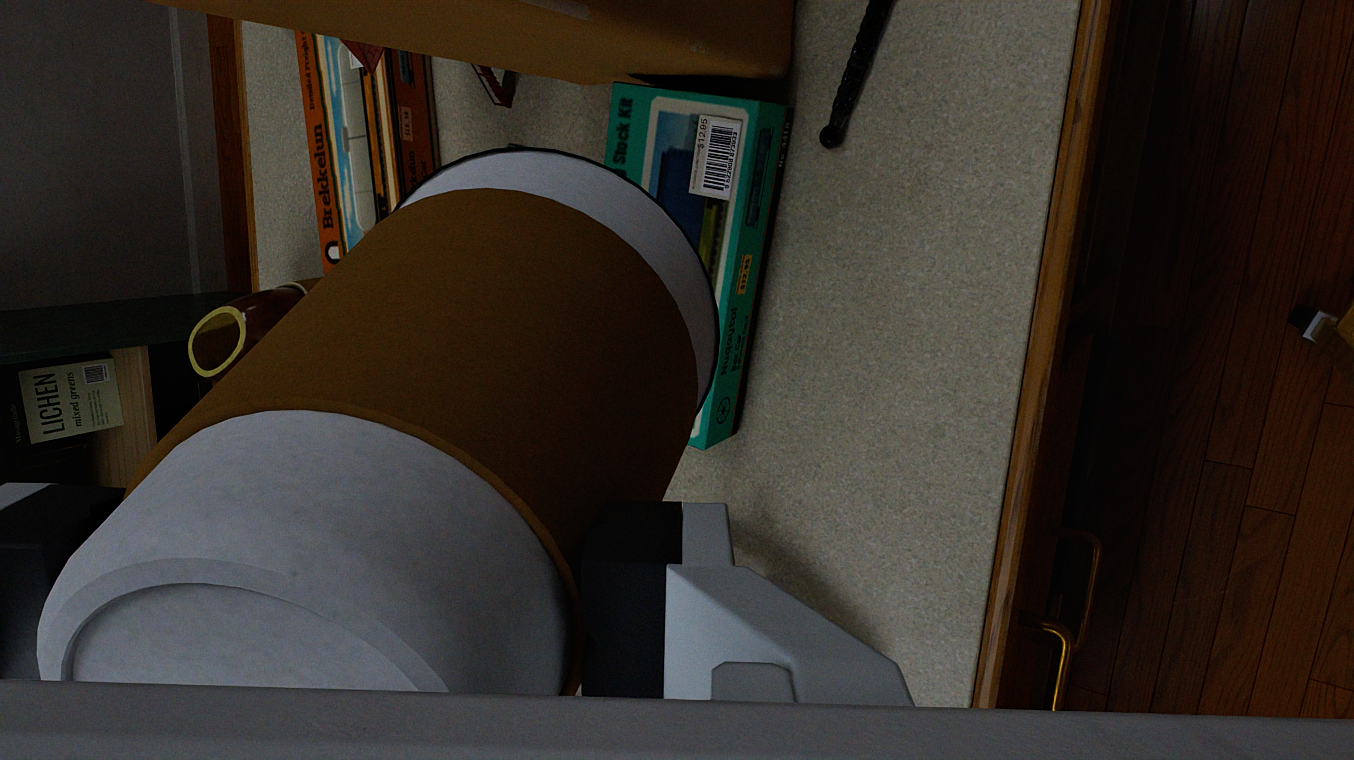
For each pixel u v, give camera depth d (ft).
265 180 2.201
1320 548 3.623
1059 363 1.328
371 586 0.211
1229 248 3.607
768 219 1.425
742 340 1.469
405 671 0.215
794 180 1.419
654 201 0.465
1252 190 3.529
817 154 1.390
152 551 0.211
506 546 0.247
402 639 0.212
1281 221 3.495
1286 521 3.672
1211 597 3.880
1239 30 3.458
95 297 6.850
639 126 1.411
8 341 5.358
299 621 0.215
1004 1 1.202
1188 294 3.727
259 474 0.225
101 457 6.299
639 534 0.273
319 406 0.248
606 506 0.294
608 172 0.462
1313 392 3.539
